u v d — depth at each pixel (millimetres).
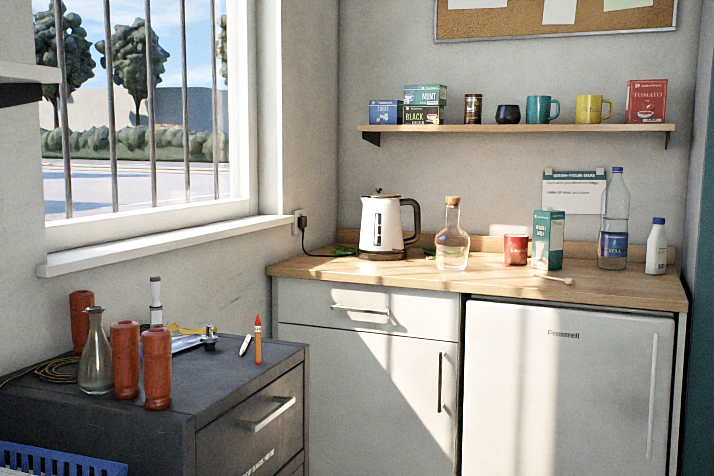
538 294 1903
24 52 1299
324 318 2174
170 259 1745
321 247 2616
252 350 1447
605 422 1893
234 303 2047
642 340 1833
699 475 1925
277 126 2267
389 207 2327
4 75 938
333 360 2181
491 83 2471
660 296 1825
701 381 1893
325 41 2544
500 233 2525
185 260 1805
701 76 2055
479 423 2024
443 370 2052
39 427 1189
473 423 2031
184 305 1813
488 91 2478
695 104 2183
